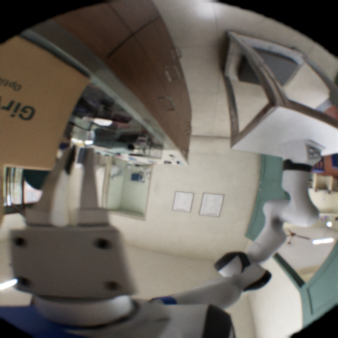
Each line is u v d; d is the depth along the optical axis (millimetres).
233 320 495
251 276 238
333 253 271
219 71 606
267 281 201
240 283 219
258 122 297
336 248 270
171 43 313
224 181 2147
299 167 309
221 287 179
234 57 348
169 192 2414
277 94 175
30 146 101
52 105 105
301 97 531
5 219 1471
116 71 132
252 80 463
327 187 3006
